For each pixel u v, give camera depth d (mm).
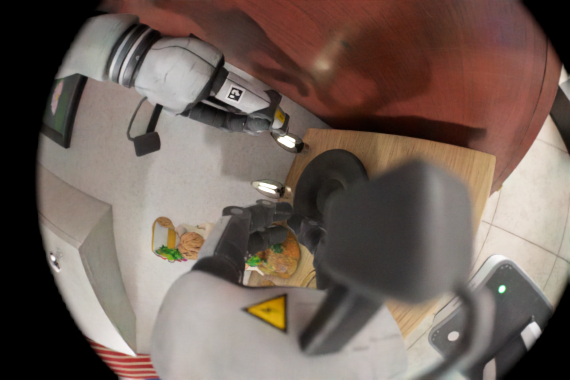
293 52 156
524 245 264
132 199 183
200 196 272
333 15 87
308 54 152
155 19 79
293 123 348
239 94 125
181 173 239
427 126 185
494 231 440
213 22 112
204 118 160
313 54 150
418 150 163
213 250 65
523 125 56
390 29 80
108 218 135
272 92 152
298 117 350
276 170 357
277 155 348
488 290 259
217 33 135
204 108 156
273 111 159
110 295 84
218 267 56
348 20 87
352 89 193
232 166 297
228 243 74
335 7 78
